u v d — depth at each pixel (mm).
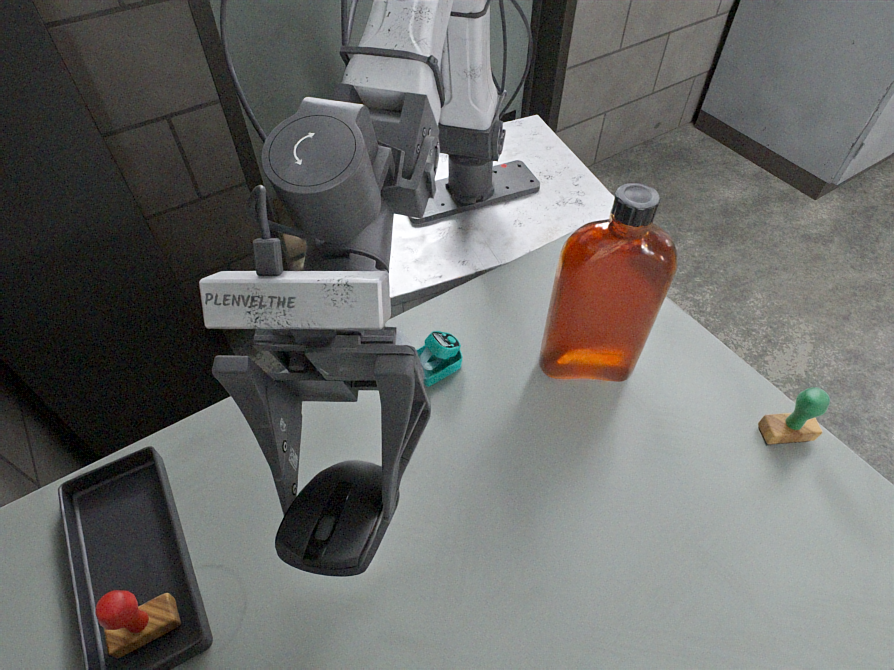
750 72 1890
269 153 320
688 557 471
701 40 1894
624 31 1667
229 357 322
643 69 1826
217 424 546
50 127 690
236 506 496
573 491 506
